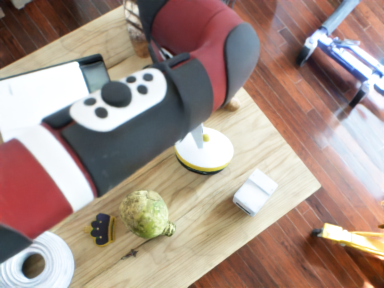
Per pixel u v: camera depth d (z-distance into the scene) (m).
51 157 0.293
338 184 1.744
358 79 1.823
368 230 1.711
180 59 0.360
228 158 0.821
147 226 0.747
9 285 0.731
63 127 0.306
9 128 0.740
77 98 0.769
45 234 0.761
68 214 0.331
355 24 1.948
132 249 0.819
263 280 1.610
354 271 1.662
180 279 0.826
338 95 1.846
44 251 0.756
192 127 0.391
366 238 1.608
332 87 1.852
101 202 0.843
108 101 0.313
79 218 0.830
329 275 1.646
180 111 0.357
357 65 1.784
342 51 1.798
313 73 1.857
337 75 1.870
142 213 0.733
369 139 1.812
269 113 1.784
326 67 1.873
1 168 0.277
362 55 1.715
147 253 0.830
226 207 0.873
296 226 1.678
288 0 1.934
